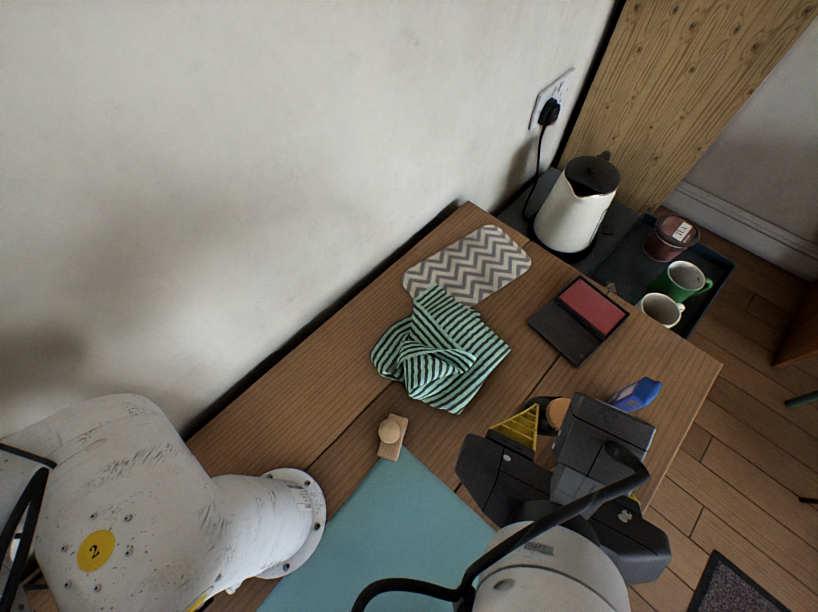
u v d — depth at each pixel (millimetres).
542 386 571
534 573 165
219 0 266
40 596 445
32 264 279
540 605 151
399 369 571
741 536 1215
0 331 290
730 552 1193
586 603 153
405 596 442
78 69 233
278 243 463
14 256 267
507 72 627
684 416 547
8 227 255
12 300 283
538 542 181
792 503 1262
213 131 320
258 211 409
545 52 686
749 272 1745
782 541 1207
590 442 203
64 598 204
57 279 298
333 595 443
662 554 221
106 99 253
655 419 545
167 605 210
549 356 596
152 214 324
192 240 369
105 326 355
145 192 308
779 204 1611
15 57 211
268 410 555
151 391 454
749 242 1780
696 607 1121
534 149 964
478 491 248
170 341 428
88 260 307
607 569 175
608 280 889
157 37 253
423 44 443
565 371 583
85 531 213
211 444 531
